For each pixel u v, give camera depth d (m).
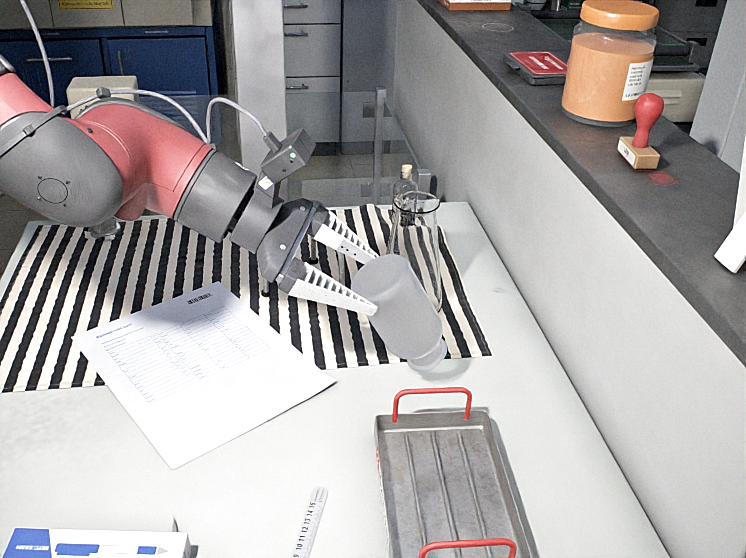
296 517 0.704
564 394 0.866
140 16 2.730
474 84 1.207
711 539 0.619
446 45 1.362
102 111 0.659
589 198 0.815
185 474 0.744
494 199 1.143
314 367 0.889
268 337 0.934
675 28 3.319
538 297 0.985
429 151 1.547
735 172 0.745
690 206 0.675
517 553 0.673
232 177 0.706
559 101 0.904
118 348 0.905
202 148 0.708
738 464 0.577
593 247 0.813
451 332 0.958
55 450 0.763
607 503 0.731
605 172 0.731
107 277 1.038
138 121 0.674
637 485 0.743
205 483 0.735
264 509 0.711
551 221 0.926
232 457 0.765
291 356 0.904
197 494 0.723
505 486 0.723
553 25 1.727
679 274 0.580
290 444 0.784
